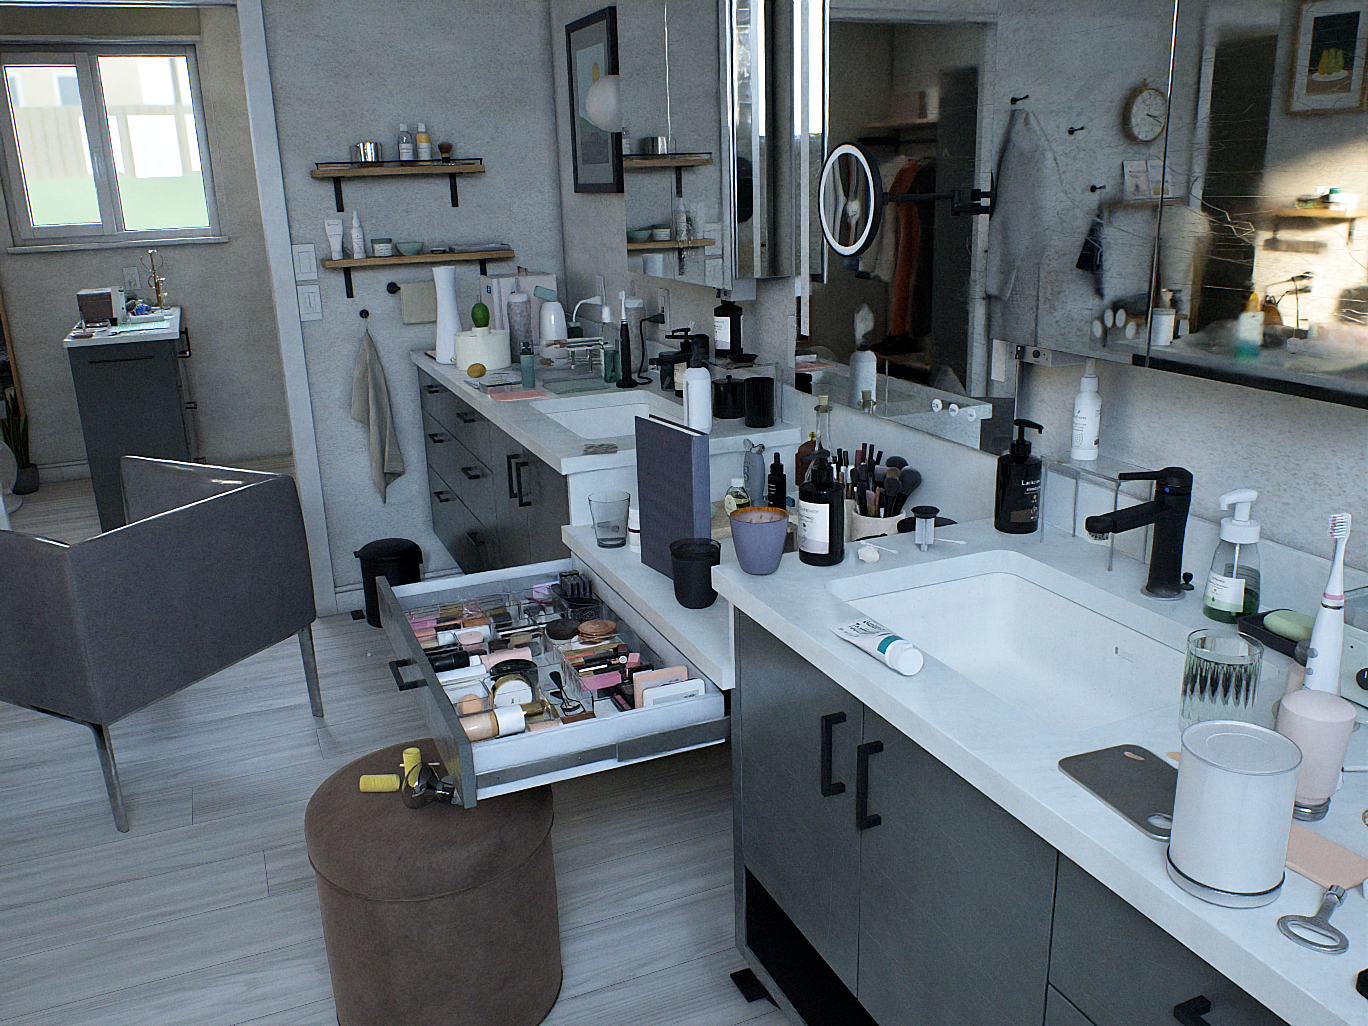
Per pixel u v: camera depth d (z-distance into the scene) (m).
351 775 2.027
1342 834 0.951
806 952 1.781
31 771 2.977
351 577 4.010
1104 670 1.534
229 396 6.233
